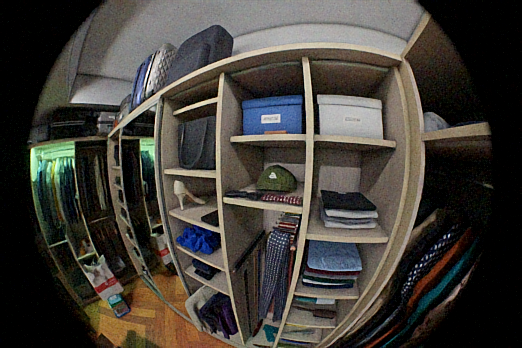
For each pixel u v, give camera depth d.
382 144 0.313
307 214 0.370
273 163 0.824
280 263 0.479
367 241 0.317
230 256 0.528
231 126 0.490
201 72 0.389
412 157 0.228
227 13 0.507
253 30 0.712
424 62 0.102
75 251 0.475
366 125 0.368
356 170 0.658
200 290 0.704
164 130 0.566
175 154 0.650
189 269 0.700
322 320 0.439
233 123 0.500
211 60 0.523
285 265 0.531
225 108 0.442
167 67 0.625
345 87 0.444
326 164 0.717
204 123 0.535
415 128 0.201
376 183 0.443
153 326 0.651
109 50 0.360
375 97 0.389
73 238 0.576
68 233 0.452
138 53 0.627
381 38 0.403
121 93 0.949
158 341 0.481
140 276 1.291
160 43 0.636
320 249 0.541
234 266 0.556
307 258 0.513
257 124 0.505
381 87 0.320
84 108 0.595
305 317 0.482
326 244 0.572
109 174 1.070
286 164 0.797
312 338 0.459
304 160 0.758
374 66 0.245
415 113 0.187
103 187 1.089
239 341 0.739
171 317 0.892
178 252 0.661
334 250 0.520
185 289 0.666
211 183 0.947
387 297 0.268
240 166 0.576
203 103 0.515
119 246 1.452
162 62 0.578
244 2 0.417
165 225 0.602
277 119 0.476
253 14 0.537
